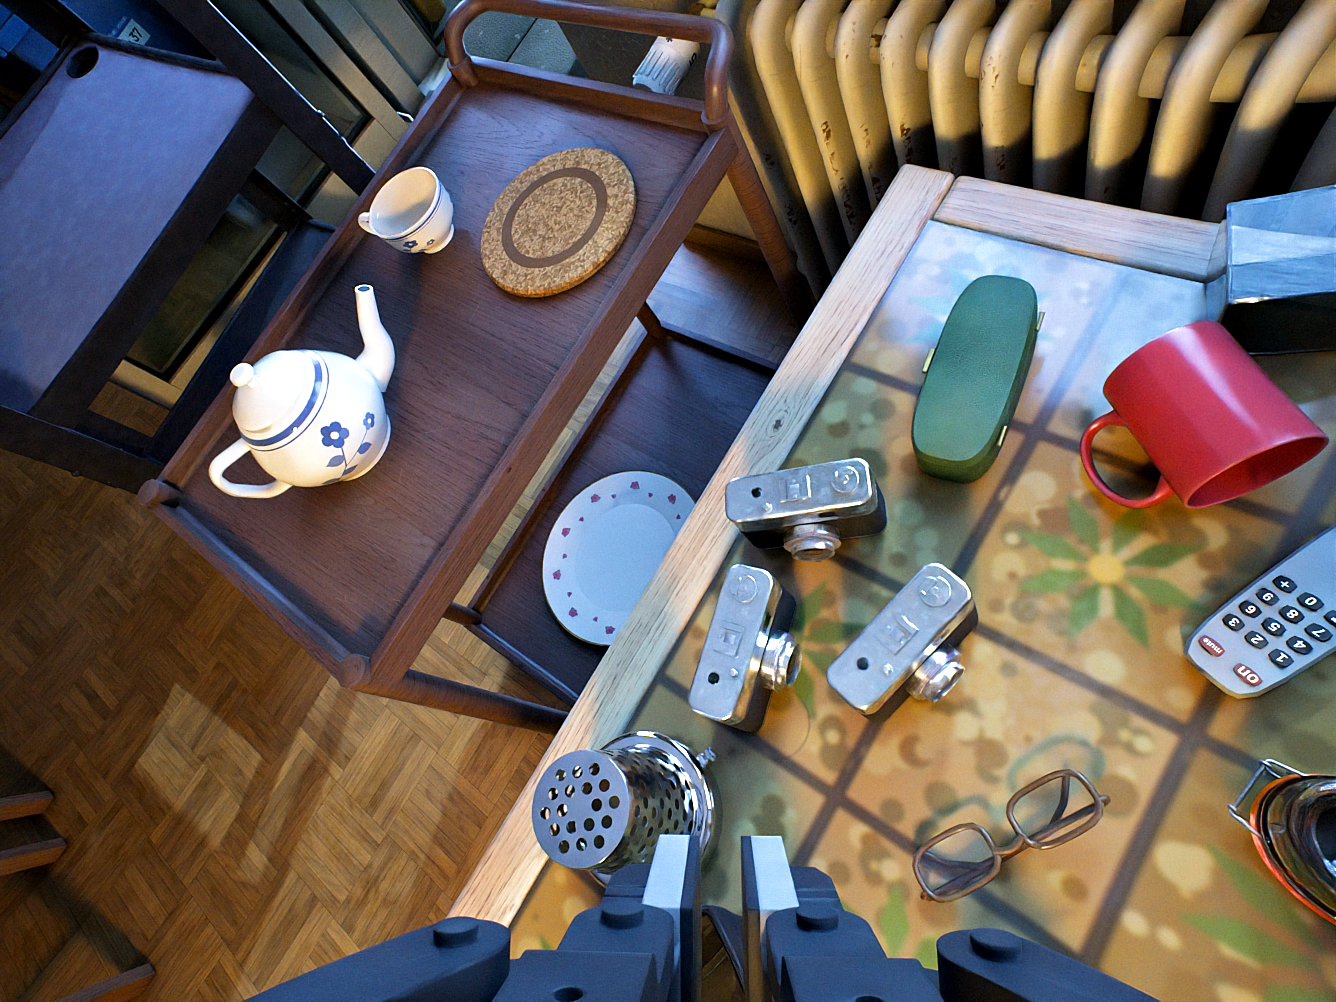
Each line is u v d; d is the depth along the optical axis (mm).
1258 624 526
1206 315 626
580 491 1422
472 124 981
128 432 1814
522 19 2260
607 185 837
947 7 882
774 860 124
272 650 1749
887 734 600
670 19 807
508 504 759
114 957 1605
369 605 766
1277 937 490
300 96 1313
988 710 581
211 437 940
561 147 904
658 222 777
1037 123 749
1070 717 561
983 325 642
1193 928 501
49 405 1180
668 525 1344
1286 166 850
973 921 539
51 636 2035
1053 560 602
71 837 1760
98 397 2357
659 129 855
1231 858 505
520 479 758
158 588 1960
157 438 1852
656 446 1417
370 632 754
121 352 1227
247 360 941
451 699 807
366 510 813
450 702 807
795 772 615
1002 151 811
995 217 724
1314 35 617
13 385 1226
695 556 712
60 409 1192
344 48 2138
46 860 1734
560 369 756
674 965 98
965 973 85
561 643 1344
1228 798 515
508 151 937
